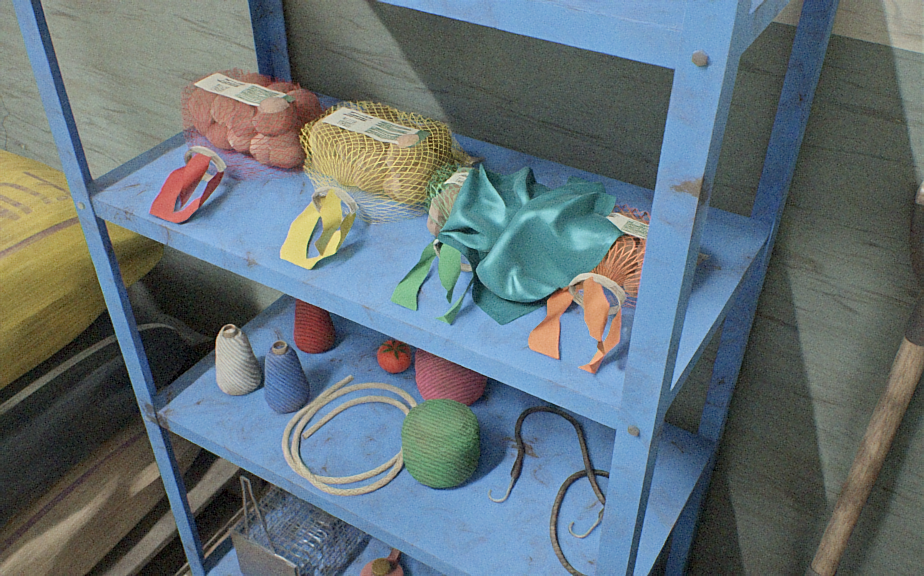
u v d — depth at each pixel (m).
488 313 0.979
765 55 1.027
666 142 0.679
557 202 0.976
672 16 0.647
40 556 1.511
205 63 1.532
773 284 1.186
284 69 1.416
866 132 1.014
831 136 1.038
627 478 0.912
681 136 0.670
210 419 1.405
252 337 1.556
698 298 1.001
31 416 1.407
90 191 1.176
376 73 1.344
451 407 1.283
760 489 1.399
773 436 1.327
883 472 1.259
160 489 1.753
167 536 1.743
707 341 0.975
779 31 1.004
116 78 1.685
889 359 1.157
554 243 0.976
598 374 0.905
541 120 1.234
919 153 0.996
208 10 1.458
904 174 1.018
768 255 1.125
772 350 1.244
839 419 1.249
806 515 1.378
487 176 1.034
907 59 0.949
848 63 0.984
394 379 1.473
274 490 1.850
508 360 0.922
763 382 1.282
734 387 1.284
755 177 1.115
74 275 1.377
